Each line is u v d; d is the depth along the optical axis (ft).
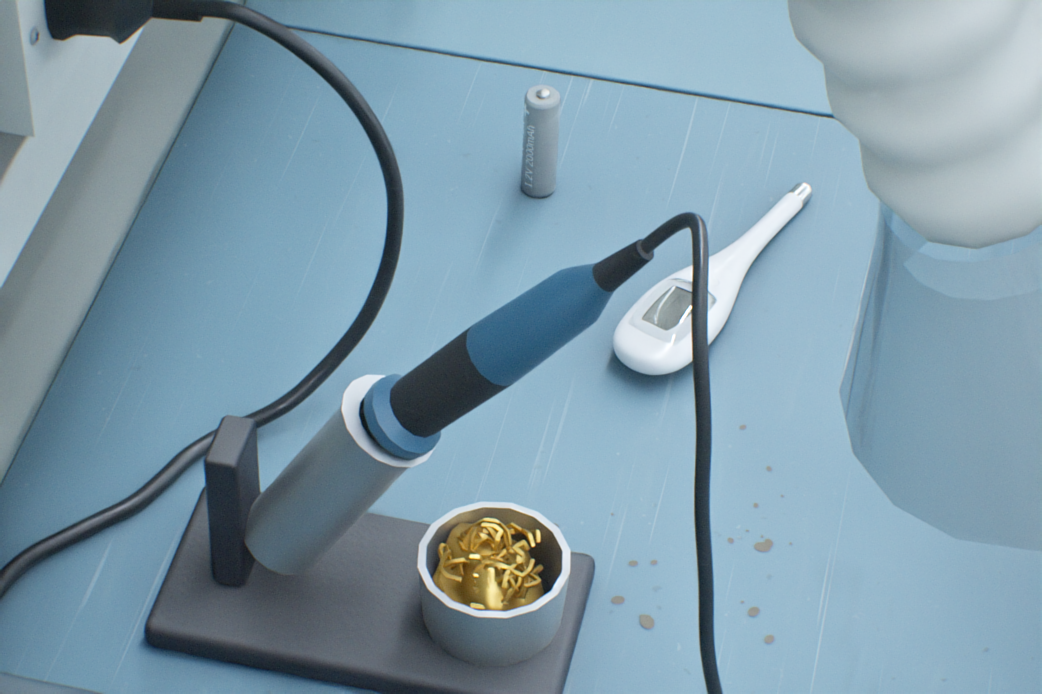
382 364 3.202
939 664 2.886
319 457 2.709
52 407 3.130
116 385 3.161
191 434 3.105
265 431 3.113
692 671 2.868
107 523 2.980
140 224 3.376
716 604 2.939
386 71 3.625
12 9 2.753
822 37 1.696
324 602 2.872
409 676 2.802
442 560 2.788
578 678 2.856
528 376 3.195
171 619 2.847
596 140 3.530
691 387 3.190
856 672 2.874
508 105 3.579
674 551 2.995
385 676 2.806
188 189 3.429
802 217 3.428
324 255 3.344
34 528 2.989
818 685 2.859
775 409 3.167
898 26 1.662
